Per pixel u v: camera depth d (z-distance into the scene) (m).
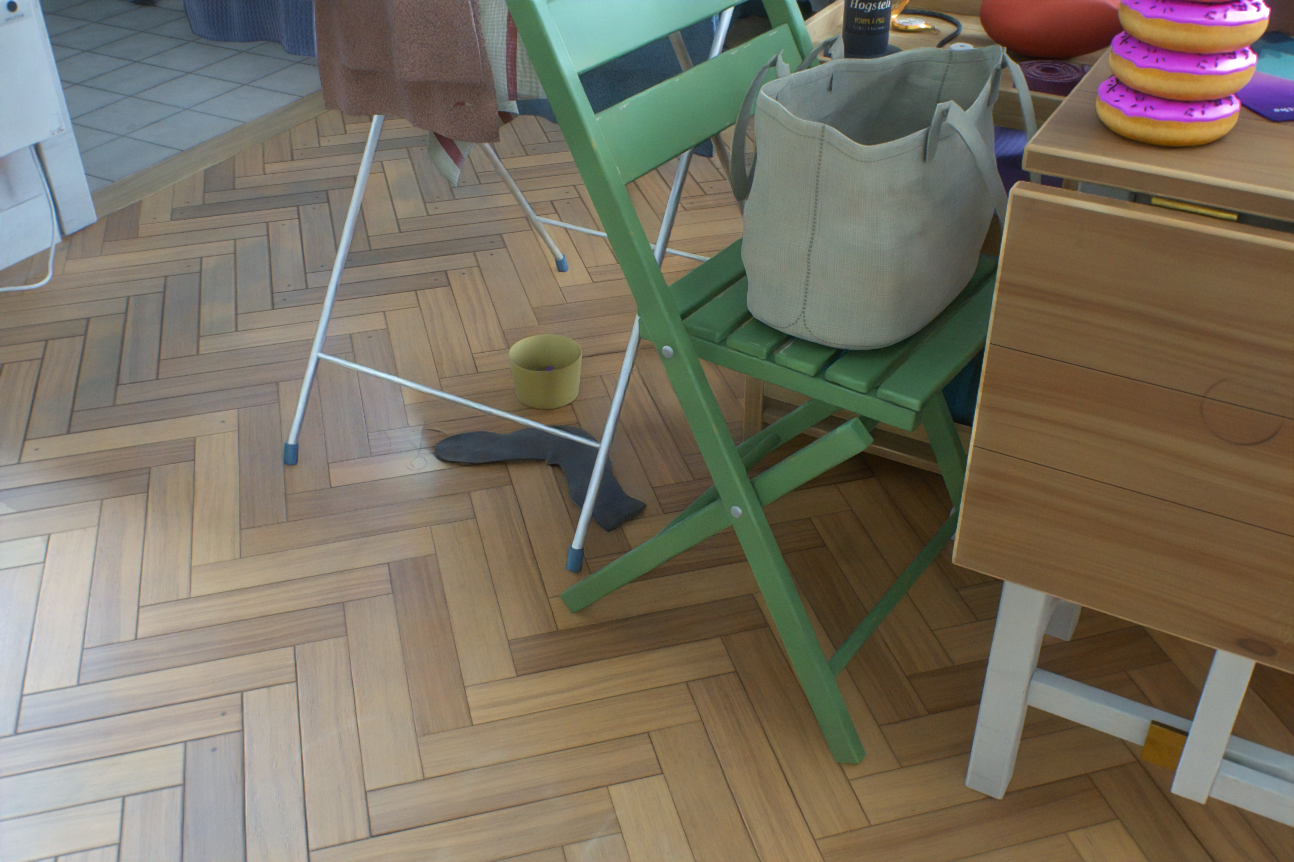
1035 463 1.080
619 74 1.898
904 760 1.431
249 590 1.680
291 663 1.567
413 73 1.406
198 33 1.413
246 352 2.187
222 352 2.188
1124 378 1.002
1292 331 0.918
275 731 1.476
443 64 1.399
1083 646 1.578
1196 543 1.041
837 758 1.422
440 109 1.469
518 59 1.478
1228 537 1.024
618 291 2.354
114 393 2.083
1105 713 1.264
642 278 1.257
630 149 1.261
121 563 1.727
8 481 1.885
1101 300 0.979
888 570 1.700
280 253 2.499
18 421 2.017
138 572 1.712
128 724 1.487
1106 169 0.954
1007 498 1.112
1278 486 0.982
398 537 1.768
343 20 1.433
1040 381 1.040
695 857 1.327
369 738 1.466
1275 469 0.976
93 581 1.697
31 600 1.667
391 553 1.740
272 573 1.707
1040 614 1.232
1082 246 0.966
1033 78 1.488
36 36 2.289
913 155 1.131
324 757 1.443
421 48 1.395
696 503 1.626
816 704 1.400
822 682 1.378
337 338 2.223
